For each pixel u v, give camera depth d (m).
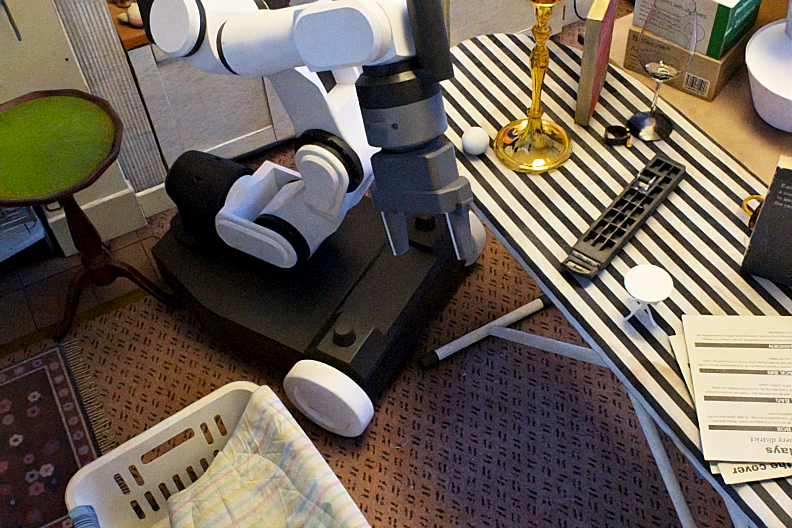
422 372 2.103
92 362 2.159
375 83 0.934
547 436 1.986
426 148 0.969
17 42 1.921
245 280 2.078
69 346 2.191
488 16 2.578
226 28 1.038
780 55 1.476
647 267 1.196
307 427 2.025
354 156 1.658
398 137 0.948
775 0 1.557
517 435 1.991
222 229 2.010
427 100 0.944
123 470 1.758
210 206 2.028
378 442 1.994
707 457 1.079
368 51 0.903
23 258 2.234
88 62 2.070
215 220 2.016
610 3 1.349
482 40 1.614
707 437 1.096
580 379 2.074
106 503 1.772
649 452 1.952
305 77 1.560
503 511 1.882
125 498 1.801
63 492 1.944
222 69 1.068
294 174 2.049
